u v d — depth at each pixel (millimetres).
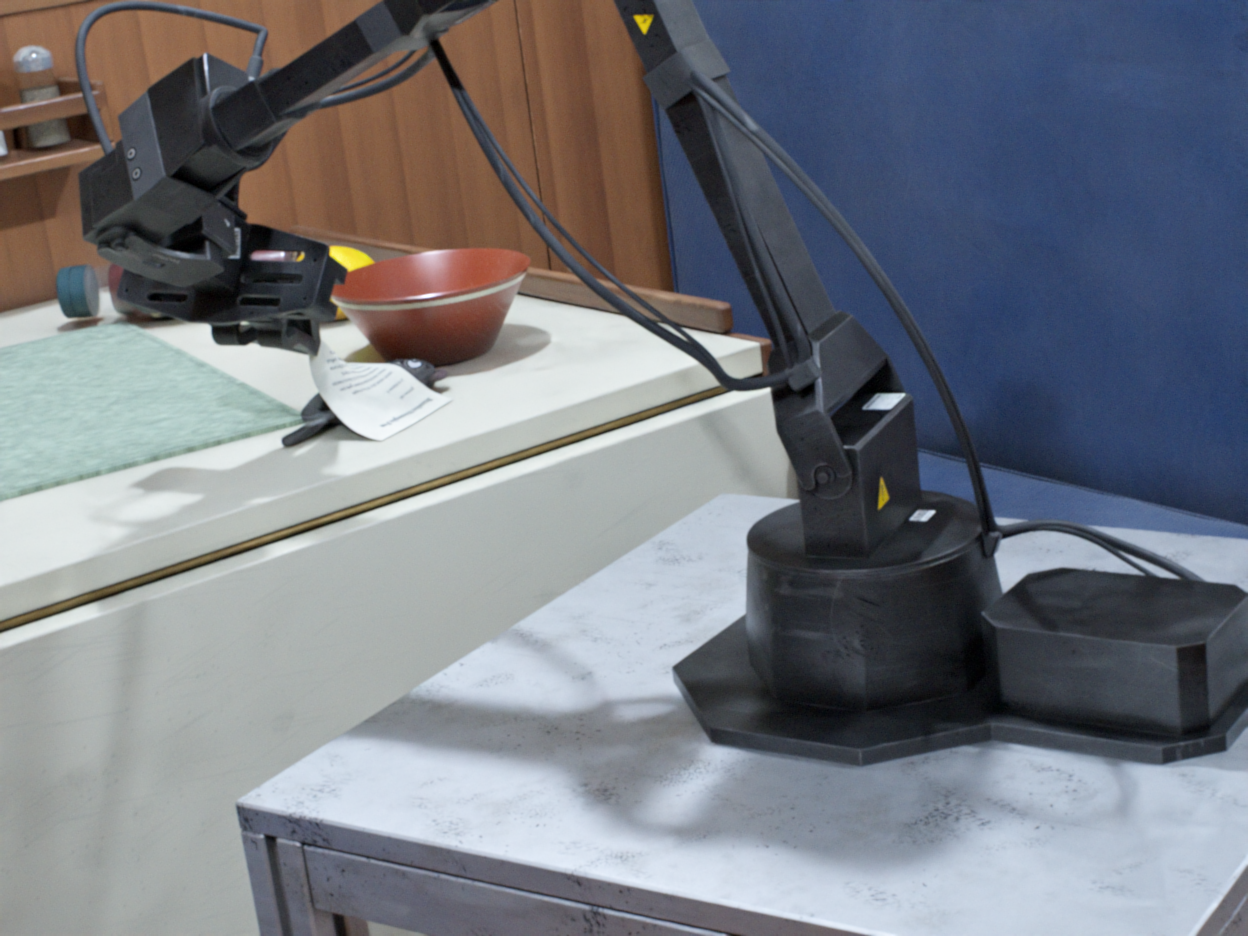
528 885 1042
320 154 2167
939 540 1136
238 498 1384
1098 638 1066
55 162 1921
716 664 1208
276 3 2111
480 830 1073
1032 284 2012
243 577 1344
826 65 2144
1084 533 1157
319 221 2179
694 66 1096
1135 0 1821
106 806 1317
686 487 1537
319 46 1185
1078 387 2000
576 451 1482
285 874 1133
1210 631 1058
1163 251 1878
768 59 2209
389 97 2201
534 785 1113
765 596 1146
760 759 1111
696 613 1307
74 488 1447
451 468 1451
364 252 2004
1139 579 1130
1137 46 1836
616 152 2375
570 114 2331
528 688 1231
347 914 1120
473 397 1541
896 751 1091
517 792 1108
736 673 1193
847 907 962
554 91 2315
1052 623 1090
